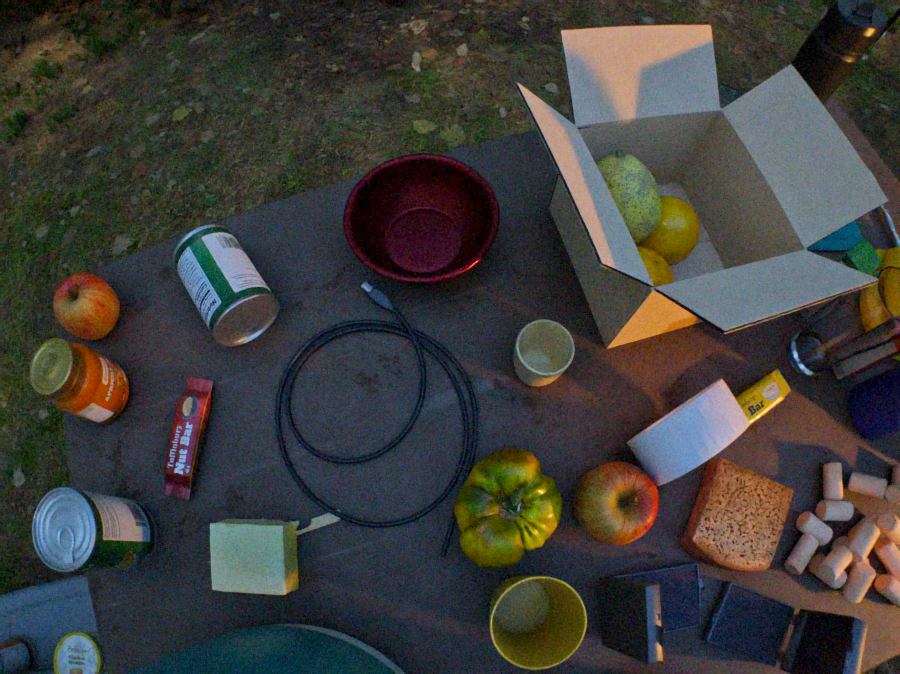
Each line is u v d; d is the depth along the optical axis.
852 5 0.463
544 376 0.457
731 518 0.438
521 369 0.471
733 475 0.453
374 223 0.570
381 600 0.442
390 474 0.485
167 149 1.735
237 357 0.529
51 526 0.359
